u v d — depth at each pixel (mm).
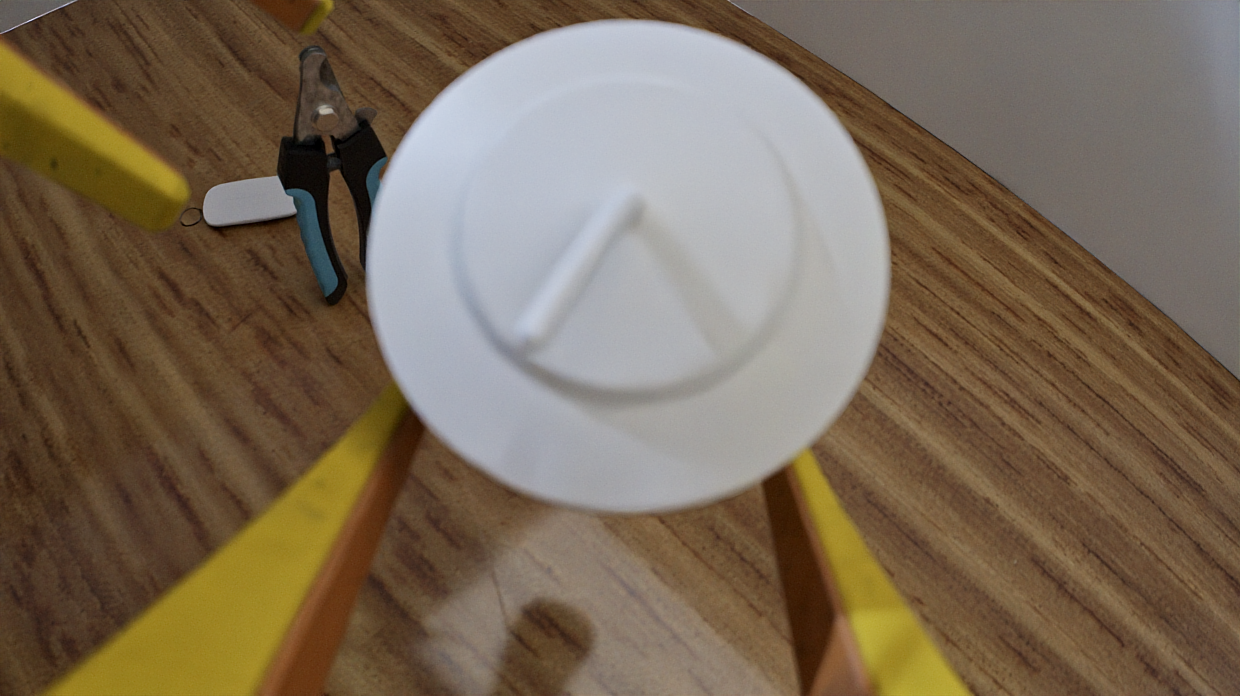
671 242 70
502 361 71
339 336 392
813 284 74
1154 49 430
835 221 76
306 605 61
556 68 80
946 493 400
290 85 503
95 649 277
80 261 388
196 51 511
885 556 372
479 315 71
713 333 69
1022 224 553
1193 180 457
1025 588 372
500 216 72
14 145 74
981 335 474
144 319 375
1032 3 476
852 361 74
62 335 359
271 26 541
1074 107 497
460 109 80
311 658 62
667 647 328
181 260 402
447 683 303
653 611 337
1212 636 370
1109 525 405
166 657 51
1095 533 400
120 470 326
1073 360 478
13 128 71
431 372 73
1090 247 548
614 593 339
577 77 79
